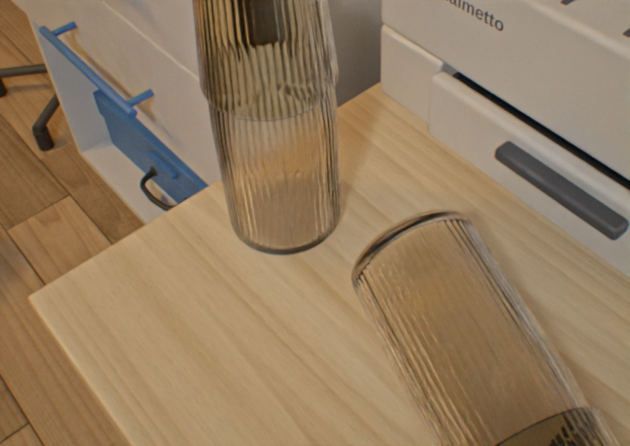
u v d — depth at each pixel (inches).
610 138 16.65
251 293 18.52
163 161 52.65
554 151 17.86
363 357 17.14
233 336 17.67
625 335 17.25
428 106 21.63
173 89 33.99
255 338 17.61
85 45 41.40
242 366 17.11
